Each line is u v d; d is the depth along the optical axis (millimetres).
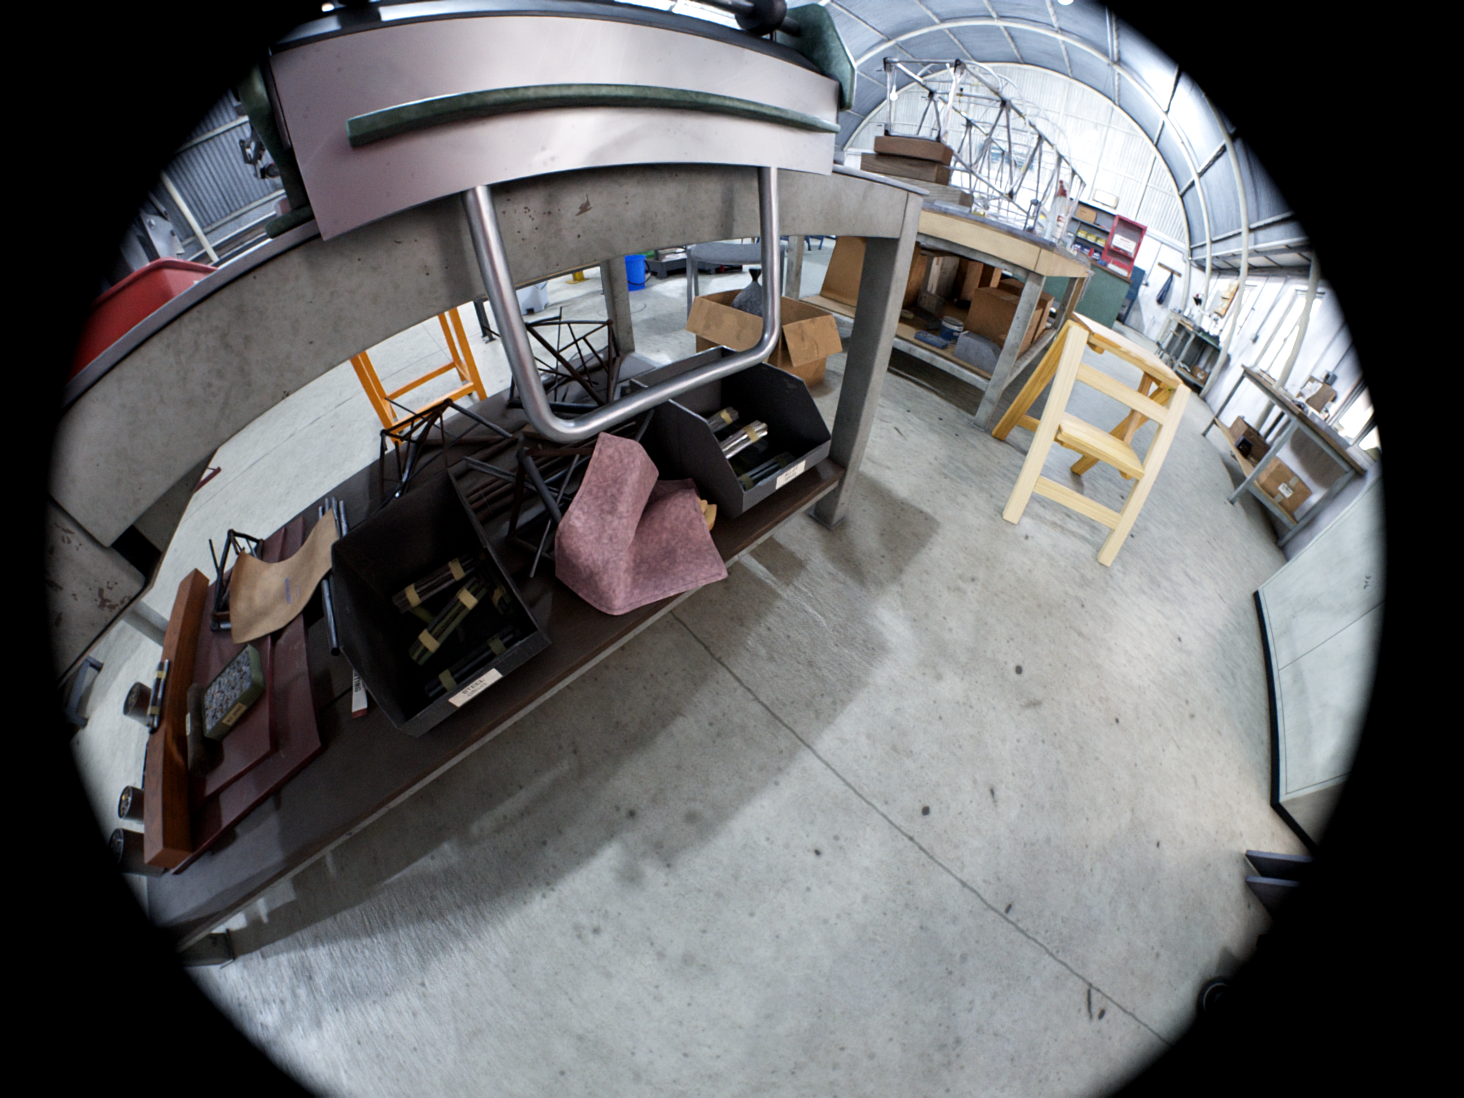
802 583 978
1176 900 341
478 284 222
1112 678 745
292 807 390
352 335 178
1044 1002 313
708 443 725
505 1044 323
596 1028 372
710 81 167
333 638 571
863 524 1103
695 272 2087
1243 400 1838
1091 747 643
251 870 289
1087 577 965
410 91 83
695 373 346
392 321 194
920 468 1274
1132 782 562
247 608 559
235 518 1225
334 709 524
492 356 2018
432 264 189
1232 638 743
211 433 128
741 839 617
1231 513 1222
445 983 380
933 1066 285
